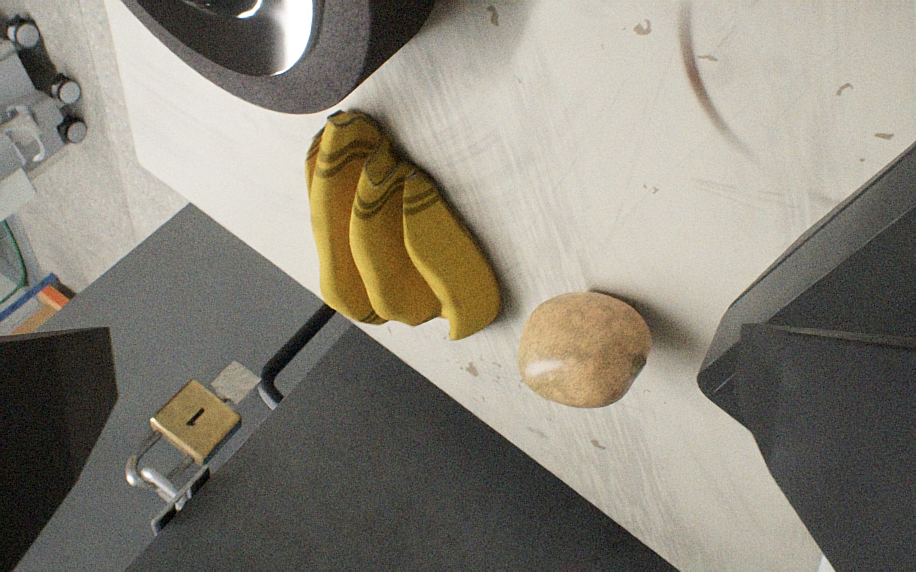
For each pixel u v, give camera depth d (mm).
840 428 95
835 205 270
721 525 429
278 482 519
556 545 533
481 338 445
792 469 105
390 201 375
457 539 523
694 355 355
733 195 289
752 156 275
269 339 1389
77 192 3341
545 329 342
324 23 283
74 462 107
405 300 410
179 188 535
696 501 428
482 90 325
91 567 1189
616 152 306
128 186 3027
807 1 234
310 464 528
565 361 332
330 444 536
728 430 375
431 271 379
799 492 104
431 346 482
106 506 1227
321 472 527
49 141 2800
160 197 2935
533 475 551
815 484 101
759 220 290
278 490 517
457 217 382
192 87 446
